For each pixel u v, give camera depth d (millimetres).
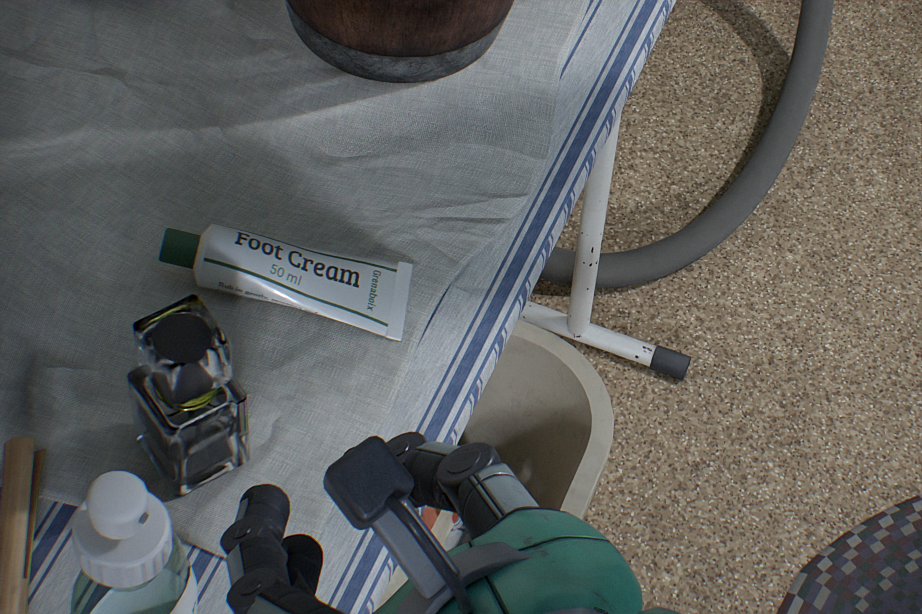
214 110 925
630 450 1871
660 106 2175
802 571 1808
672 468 1865
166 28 956
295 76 947
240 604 580
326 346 846
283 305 857
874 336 2006
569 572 531
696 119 2170
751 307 2008
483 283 883
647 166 2114
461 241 894
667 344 1961
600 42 995
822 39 2186
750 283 2028
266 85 941
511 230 905
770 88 2219
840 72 2253
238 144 914
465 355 855
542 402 1653
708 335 1976
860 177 2150
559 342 1630
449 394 840
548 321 1933
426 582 521
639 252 1985
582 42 993
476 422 1703
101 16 955
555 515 559
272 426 814
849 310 2024
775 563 1812
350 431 816
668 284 2011
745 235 2070
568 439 1630
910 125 2214
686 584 1783
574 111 960
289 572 629
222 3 973
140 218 876
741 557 1811
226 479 795
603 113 964
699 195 2097
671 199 2088
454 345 858
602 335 1928
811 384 1954
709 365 1951
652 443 1880
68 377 815
